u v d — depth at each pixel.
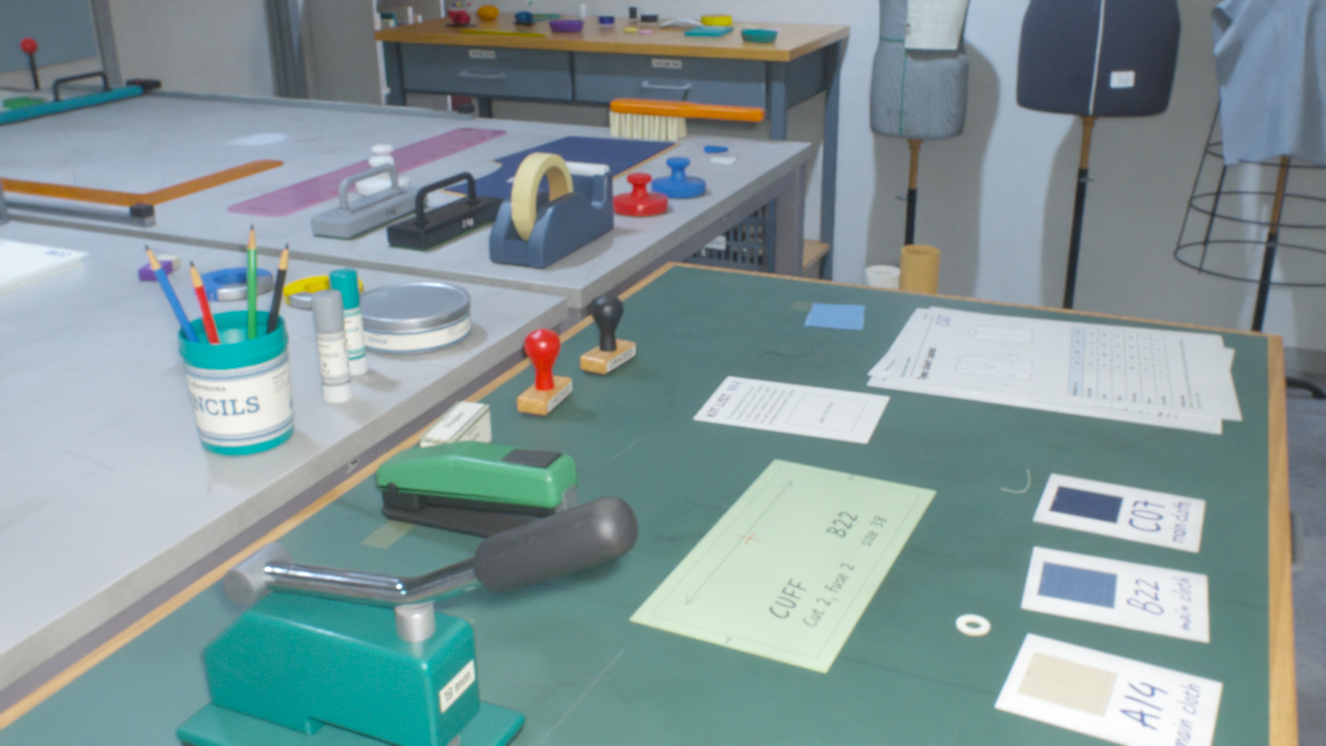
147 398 1.078
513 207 1.413
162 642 0.770
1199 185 3.443
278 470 0.945
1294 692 0.711
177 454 0.973
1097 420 1.057
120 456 0.971
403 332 1.155
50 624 0.758
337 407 1.054
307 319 1.262
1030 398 1.095
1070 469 0.973
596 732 0.685
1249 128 2.997
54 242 1.539
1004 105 3.584
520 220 1.418
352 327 1.103
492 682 0.728
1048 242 3.667
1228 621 0.776
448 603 0.807
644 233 1.542
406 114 2.302
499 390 1.135
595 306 1.155
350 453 1.010
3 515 0.884
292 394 1.082
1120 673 0.726
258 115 2.325
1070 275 3.331
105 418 1.039
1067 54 3.027
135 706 0.711
